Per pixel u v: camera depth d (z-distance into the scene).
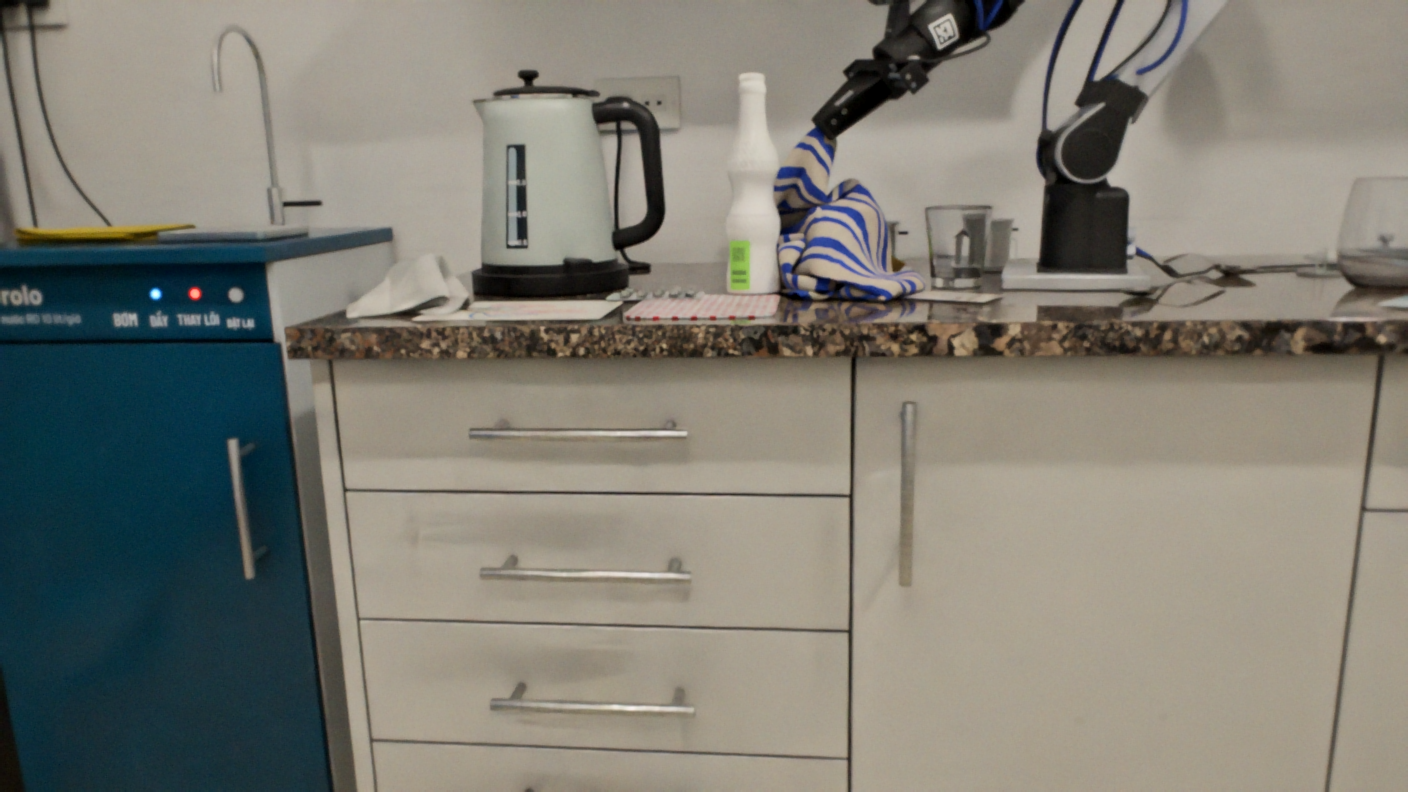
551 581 0.979
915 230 1.455
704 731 1.043
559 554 1.017
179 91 1.527
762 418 0.963
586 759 1.065
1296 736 0.975
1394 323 0.844
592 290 1.151
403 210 1.530
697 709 1.038
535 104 1.118
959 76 1.403
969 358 0.929
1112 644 0.975
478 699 1.063
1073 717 0.996
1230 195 1.399
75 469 1.270
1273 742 0.979
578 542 1.011
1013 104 1.403
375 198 1.531
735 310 0.970
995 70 1.396
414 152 1.509
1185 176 1.400
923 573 0.979
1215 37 1.357
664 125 1.452
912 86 1.014
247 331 1.219
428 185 1.518
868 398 0.947
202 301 1.216
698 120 1.454
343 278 1.368
